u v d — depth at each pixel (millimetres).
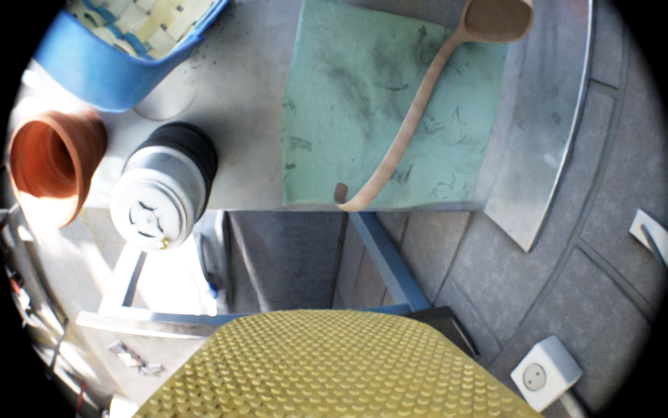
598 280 252
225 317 470
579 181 290
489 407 56
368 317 149
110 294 433
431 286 620
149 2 208
